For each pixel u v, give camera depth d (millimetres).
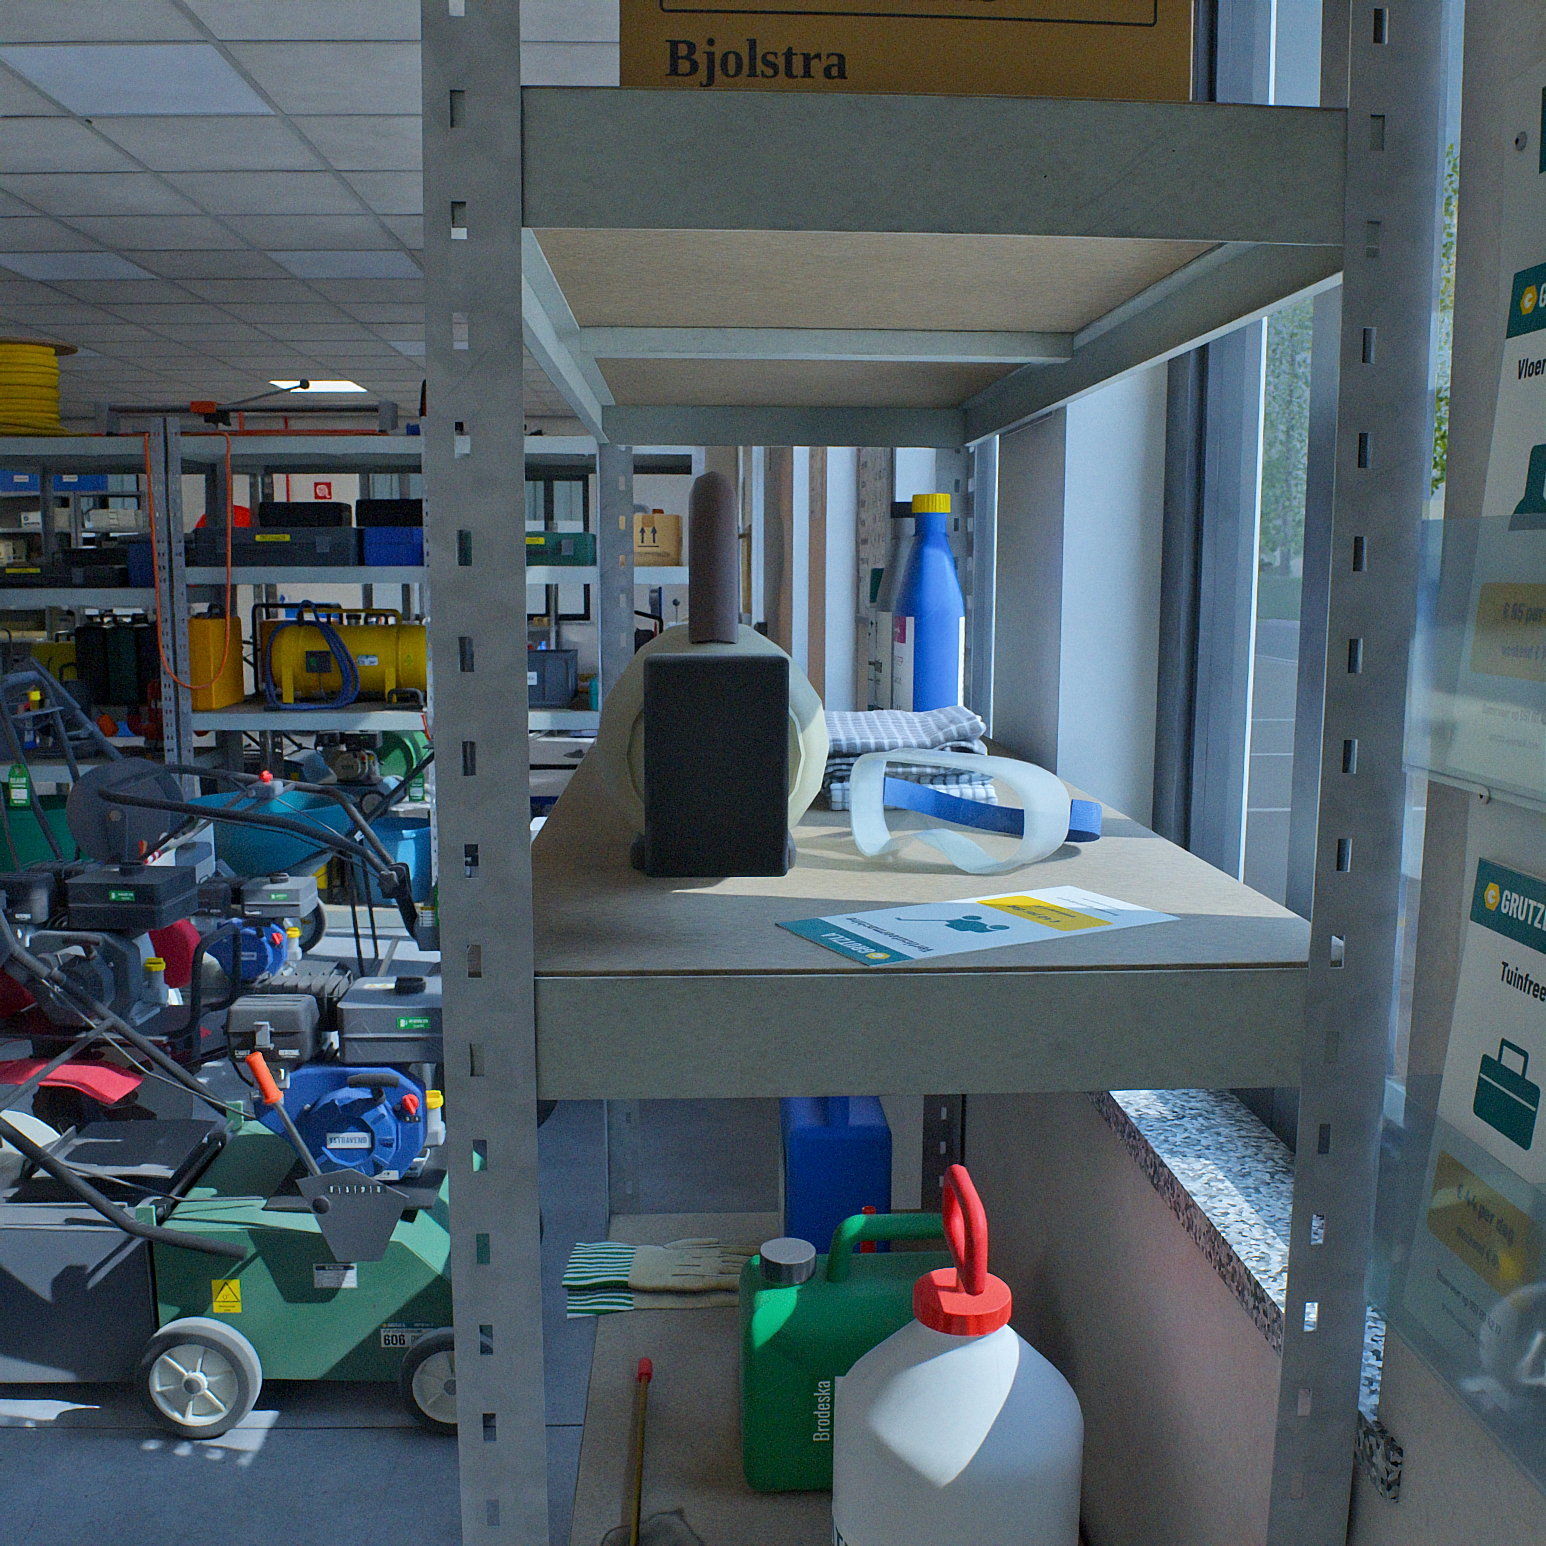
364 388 10363
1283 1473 765
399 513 6202
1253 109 672
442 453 672
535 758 10782
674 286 1058
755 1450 1342
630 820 913
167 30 3404
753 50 730
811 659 4539
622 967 720
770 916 828
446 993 706
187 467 6558
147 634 6177
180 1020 3091
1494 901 611
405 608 12580
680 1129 3636
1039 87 740
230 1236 2316
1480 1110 606
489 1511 2129
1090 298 1092
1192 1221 1029
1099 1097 1272
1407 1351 721
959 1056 727
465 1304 728
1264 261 877
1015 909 843
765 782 769
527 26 3416
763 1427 1339
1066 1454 995
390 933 5580
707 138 662
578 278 1028
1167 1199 1085
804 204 668
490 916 702
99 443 5362
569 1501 2156
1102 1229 1282
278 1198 2414
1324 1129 1052
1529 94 586
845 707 4072
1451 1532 672
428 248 659
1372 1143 741
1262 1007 732
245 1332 2340
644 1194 3252
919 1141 2350
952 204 671
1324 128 674
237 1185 2483
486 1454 740
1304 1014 733
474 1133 716
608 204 663
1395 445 693
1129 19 737
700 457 5478
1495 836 623
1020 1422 989
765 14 728
